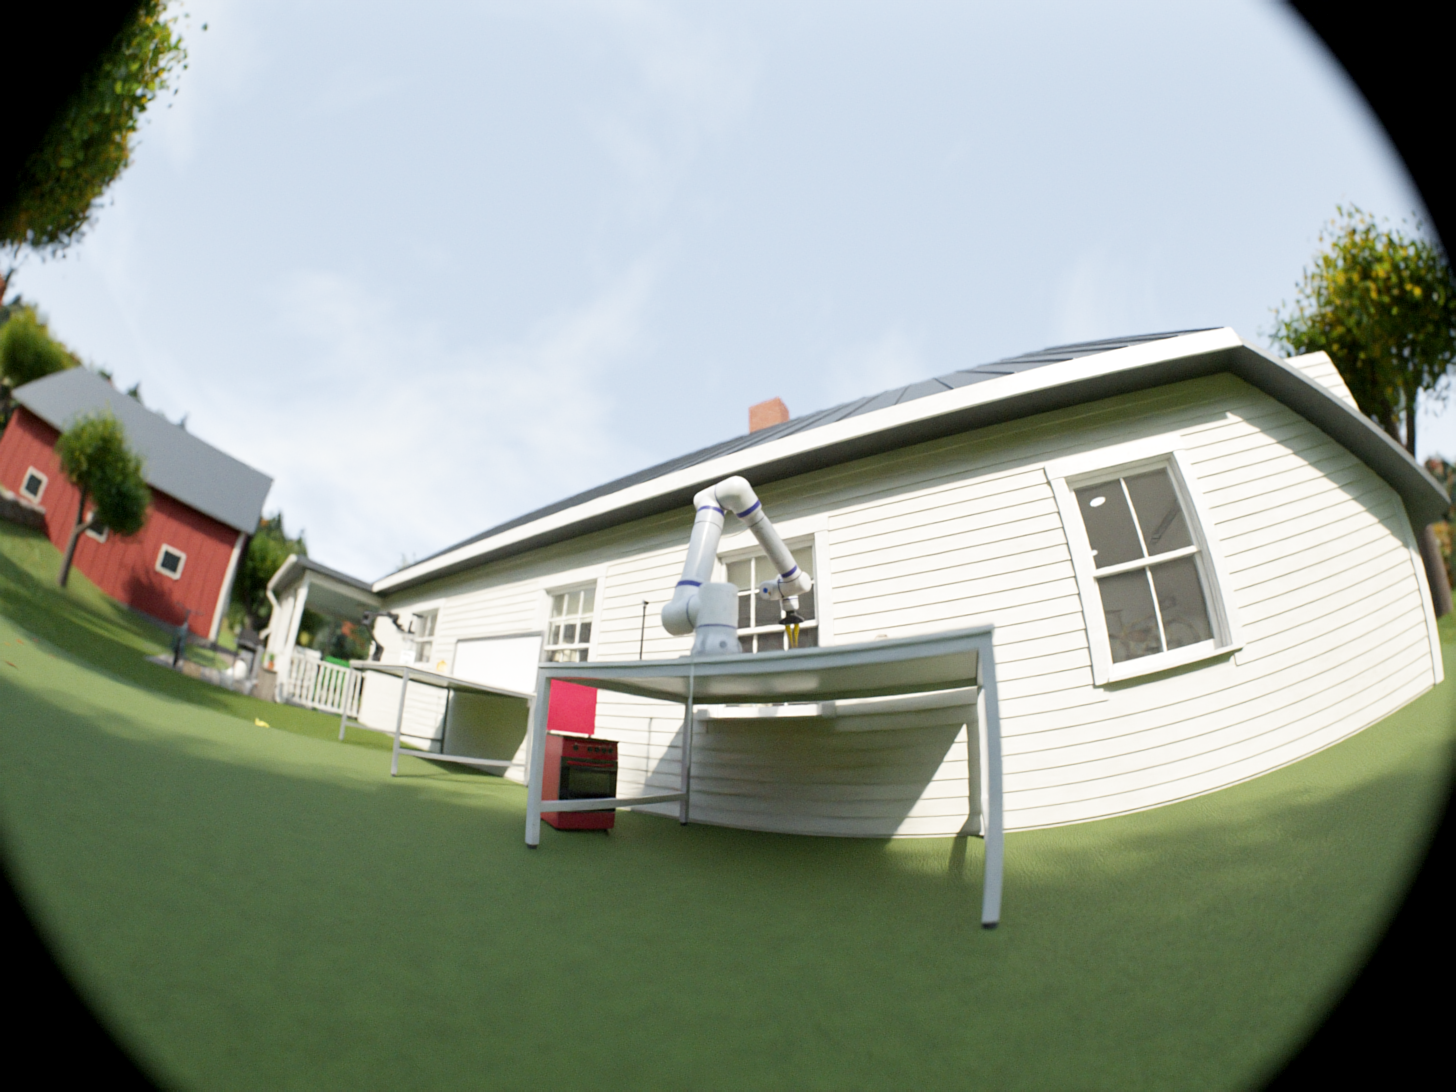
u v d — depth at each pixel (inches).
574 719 107.44
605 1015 21.63
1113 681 69.25
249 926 15.31
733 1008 23.90
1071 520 85.84
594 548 171.70
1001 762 39.54
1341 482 39.79
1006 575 91.90
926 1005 20.96
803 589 88.75
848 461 126.44
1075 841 52.40
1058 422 95.37
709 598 68.85
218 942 11.14
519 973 25.55
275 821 38.71
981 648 45.63
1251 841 22.09
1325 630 37.90
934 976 25.20
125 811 15.96
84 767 15.22
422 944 25.52
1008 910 35.04
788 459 127.30
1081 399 91.32
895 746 91.33
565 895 47.01
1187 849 30.54
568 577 172.42
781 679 78.32
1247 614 53.78
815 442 119.07
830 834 90.63
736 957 33.42
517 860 58.20
